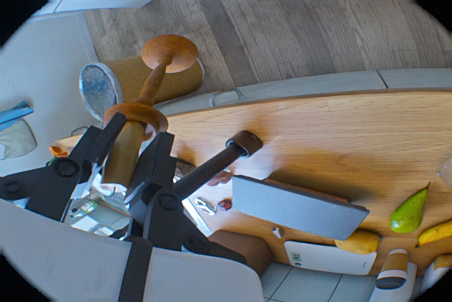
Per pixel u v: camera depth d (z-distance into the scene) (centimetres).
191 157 48.2
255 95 60.1
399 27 66.3
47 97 151.7
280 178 39.3
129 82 96.6
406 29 64.9
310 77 86.6
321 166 33.6
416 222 24.0
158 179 8.2
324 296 41.6
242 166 42.1
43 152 152.2
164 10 119.4
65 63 159.5
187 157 48.9
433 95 18.8
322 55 97.4
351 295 38.7
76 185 6.1
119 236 19.1
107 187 9.8
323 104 27.8
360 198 32.9
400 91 21.3
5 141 117.8
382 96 22.9
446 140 20.5
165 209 7.9
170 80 117.8
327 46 92.9
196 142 44.5
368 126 26.1
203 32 119.7
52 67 149.5
